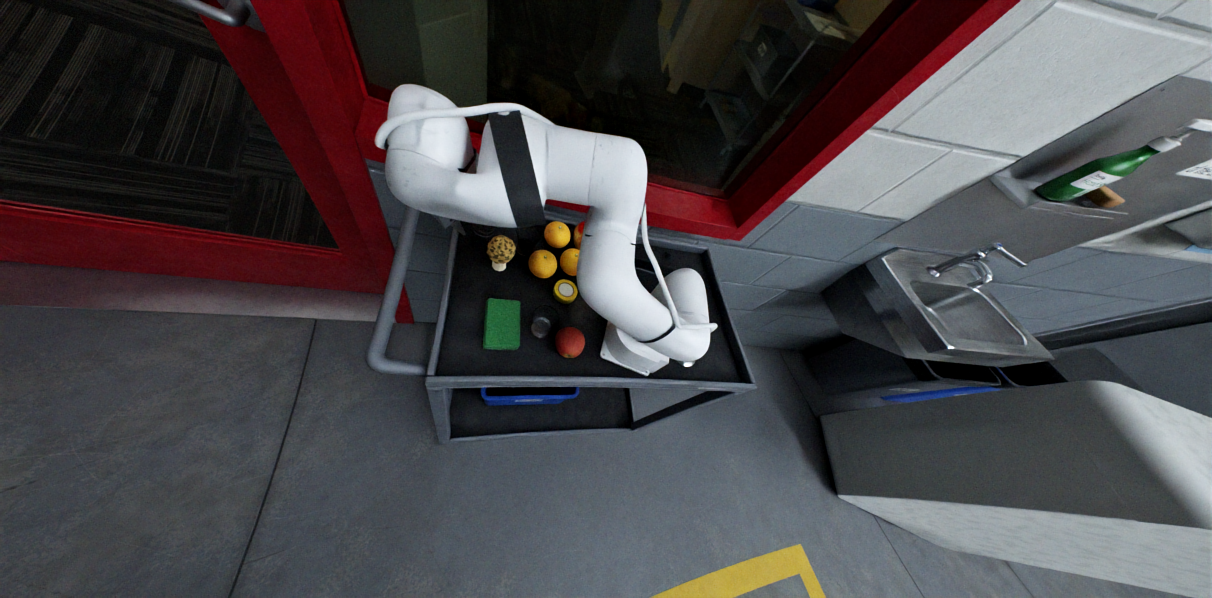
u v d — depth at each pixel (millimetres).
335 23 675
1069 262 1492
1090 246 1406
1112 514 1188
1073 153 1010
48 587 983
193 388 1184
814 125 897
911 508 1593
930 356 1223
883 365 1857
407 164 357
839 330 1973
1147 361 2572
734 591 1418
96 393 1136
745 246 1189
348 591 1075
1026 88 836
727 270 1316
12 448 1063
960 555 1878
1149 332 2718
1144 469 1180
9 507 1022
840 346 2045
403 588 1106
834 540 1676
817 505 1731
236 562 1049
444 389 626
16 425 1082
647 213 977
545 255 757
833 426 1878
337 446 1202
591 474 1414
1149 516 1153
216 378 1208
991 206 1148
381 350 564
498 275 754
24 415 1092
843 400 2143
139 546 1030
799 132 932
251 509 1095
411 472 1225
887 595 1646
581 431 1290
